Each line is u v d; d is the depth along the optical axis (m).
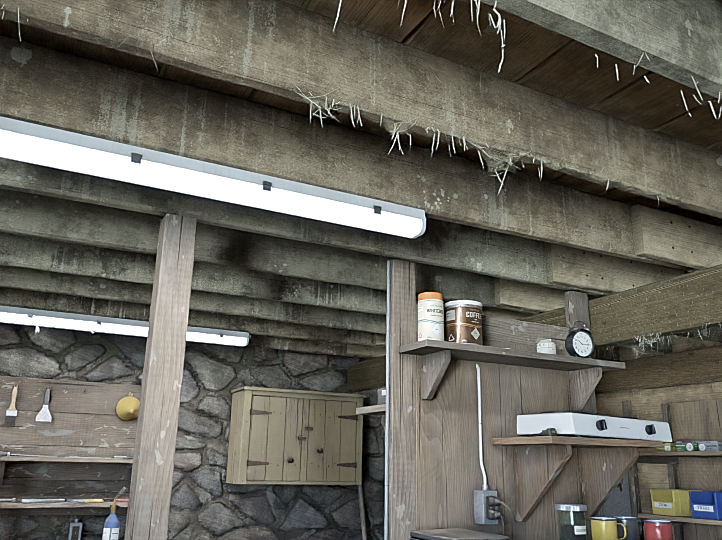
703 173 1.797
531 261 2.506
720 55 1.215
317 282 2.959
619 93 1.607
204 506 3.960
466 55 1.469
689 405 3.744
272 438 3.957
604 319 2.619
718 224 2.441
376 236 2.207
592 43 1.102
